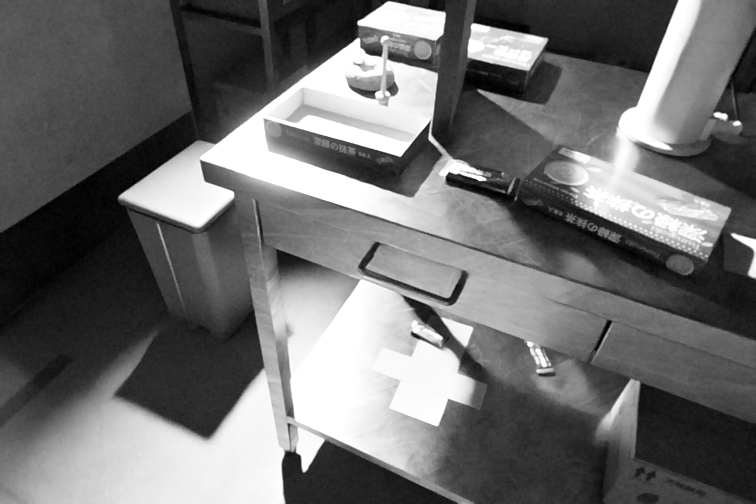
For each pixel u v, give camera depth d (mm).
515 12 2697
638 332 616
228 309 1483
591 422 1174
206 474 1259
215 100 2172
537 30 2704
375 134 771
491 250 601
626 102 879
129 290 1672
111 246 1814
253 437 1331
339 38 2695
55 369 1453
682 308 547
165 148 1930
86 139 1616
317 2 1902
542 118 829
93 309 1611
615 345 642
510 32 978
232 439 1325
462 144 764
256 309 943
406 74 925
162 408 1380
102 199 1742
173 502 1210
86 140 1617
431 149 751
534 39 958
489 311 699
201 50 2010
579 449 1126
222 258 1364
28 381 1423
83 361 1475
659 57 739
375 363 1264
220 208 1280
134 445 1304
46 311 1598
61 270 1683
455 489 1055
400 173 698
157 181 1341
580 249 608
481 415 1176
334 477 1265
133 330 1559
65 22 1440
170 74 1841
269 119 732
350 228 669
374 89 867
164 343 1529
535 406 1197
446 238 614
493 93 885
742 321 538
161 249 1356
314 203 669
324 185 679
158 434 1327
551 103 866
